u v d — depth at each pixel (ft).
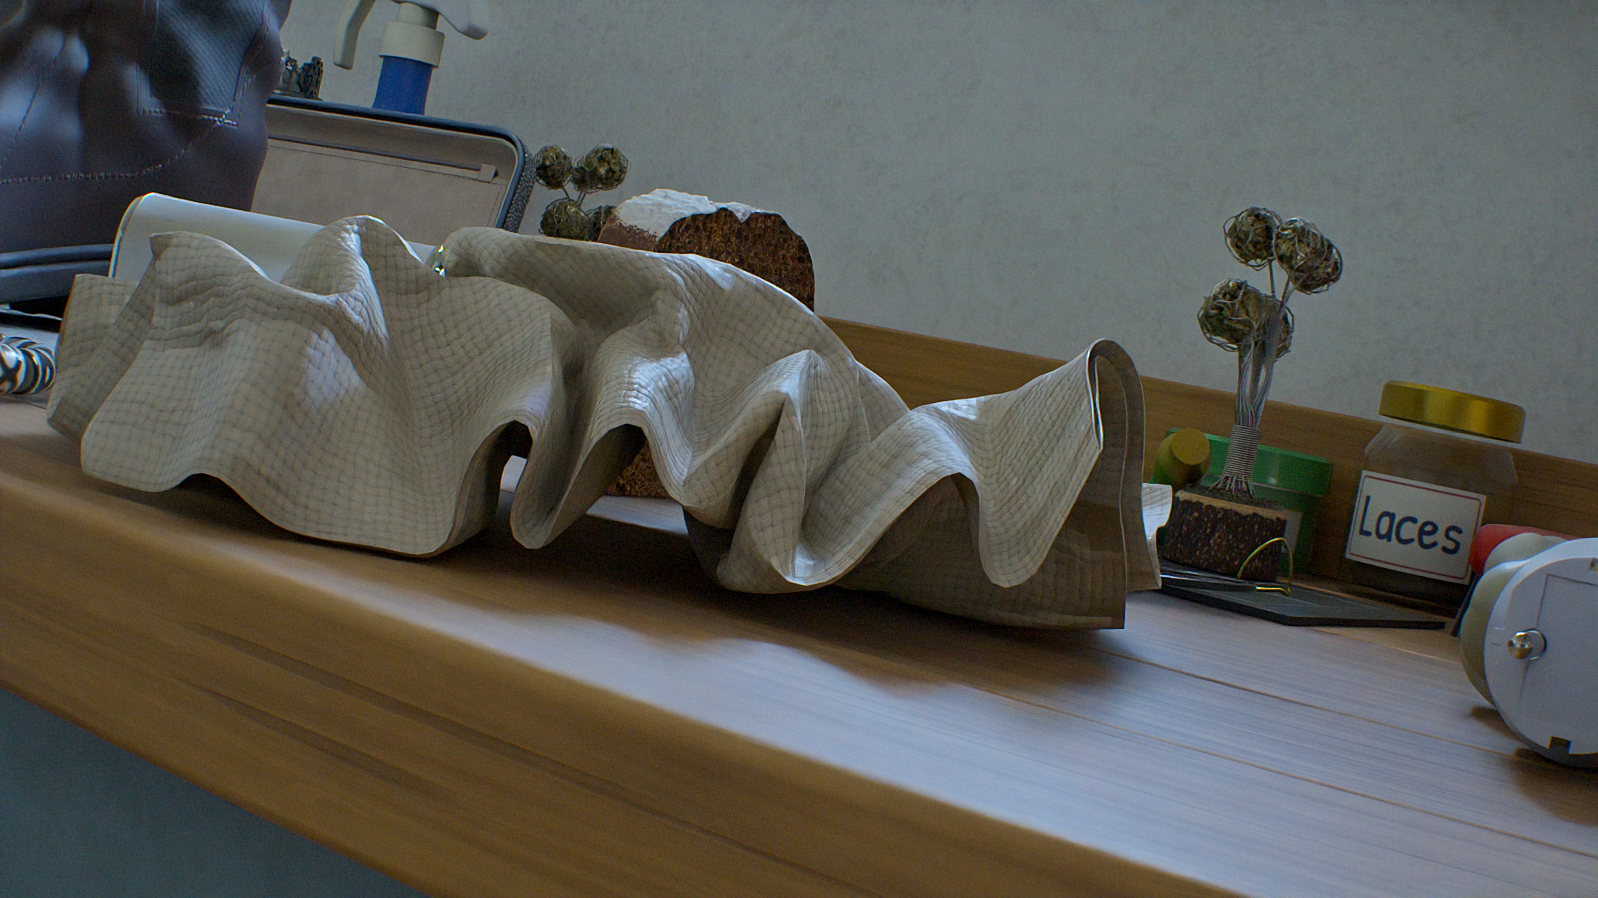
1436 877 0.783
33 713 1.271
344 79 3.981
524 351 1.226
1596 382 2.580
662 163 3.503
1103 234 3.019
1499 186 2.673
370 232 1.298
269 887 1.130
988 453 1.300
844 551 1.176
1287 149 2.858
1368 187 2.784
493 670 0.906
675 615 1.140
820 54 3.332
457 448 1.218
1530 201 2.647
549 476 1.187
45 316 2.573
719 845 0.828
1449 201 2.714
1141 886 0.723
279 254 1.898
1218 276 2.909
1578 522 2.521
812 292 2.088
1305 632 1.824
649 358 1.227
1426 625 2.146
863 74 3.281
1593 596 1.127
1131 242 2.992
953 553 1.351
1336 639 1.812
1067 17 3.076
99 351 1.253
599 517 1.630
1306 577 2.660
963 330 3.145
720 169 3.432
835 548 1.225
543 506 1.192
